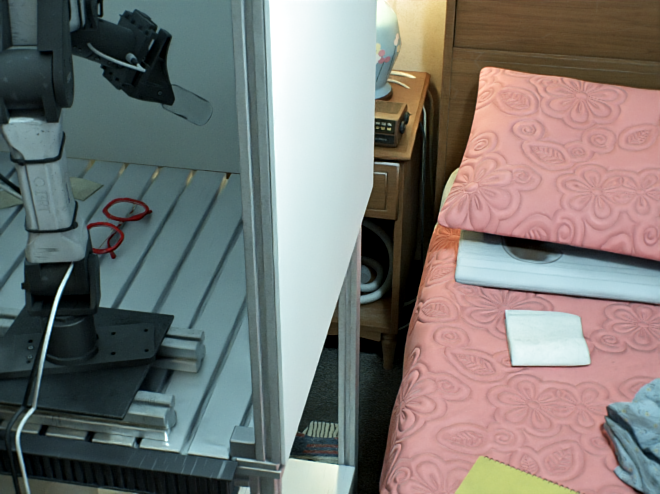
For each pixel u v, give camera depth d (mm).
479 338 1879
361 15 1499
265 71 1015
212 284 1605
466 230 2063
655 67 2295
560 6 2264
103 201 1791
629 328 1910
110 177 1830
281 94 1060
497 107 2142
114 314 1451
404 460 1638
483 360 1834
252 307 1170
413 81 2590
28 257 1289
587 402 1755
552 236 1967
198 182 1817
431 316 1920
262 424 1262
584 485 1609
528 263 2006
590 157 2042
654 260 1997
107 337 1396
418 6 2555
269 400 1240
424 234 2896
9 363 1354
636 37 2273
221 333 1493
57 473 1324
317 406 2580
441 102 2419
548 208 1967
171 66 1753
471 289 1990
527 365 1818
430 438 1669
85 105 1821
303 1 1115
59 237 1272
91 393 1324
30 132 1180
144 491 1315
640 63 2296
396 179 2358
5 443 1270
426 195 2830
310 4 1152
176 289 1574
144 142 1841
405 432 1688
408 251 2676
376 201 2396
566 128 2090
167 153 1844
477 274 1995
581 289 1966
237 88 1029
